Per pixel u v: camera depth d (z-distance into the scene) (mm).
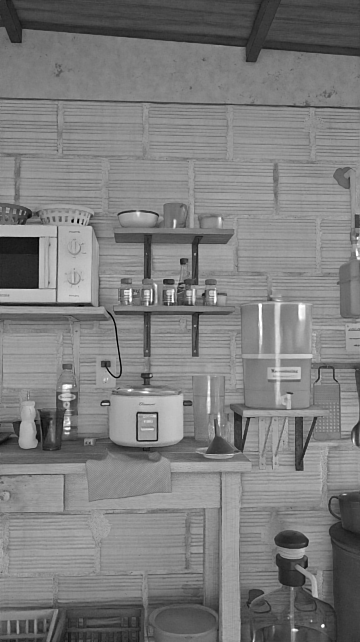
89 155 2253
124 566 2157
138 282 2225
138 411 1841
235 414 2209
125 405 1857
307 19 2117
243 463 1685
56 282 1858
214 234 2068
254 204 2273
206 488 1712
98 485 1653
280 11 2091
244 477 2205
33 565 2135
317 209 2288
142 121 2267
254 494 2204
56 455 1784
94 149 2248
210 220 2076
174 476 1708
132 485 1653
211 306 2043
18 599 2124
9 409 2167
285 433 2227
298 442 2217
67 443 2022
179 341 2220
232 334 2243
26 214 2019
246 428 2034
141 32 2284
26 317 2019
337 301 2269
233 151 2283
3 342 2180
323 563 2200
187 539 2186
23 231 1859
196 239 2142
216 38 2301
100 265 2223
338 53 2346
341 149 2312
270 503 2203
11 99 2252
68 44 2266
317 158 2302
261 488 2205
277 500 2205
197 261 2239
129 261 2230
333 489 2222
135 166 2255
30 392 2181
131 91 2269
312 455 2225
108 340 2205
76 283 1845
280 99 2305
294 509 2217
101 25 2224
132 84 2271
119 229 2040
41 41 2260
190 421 2205
